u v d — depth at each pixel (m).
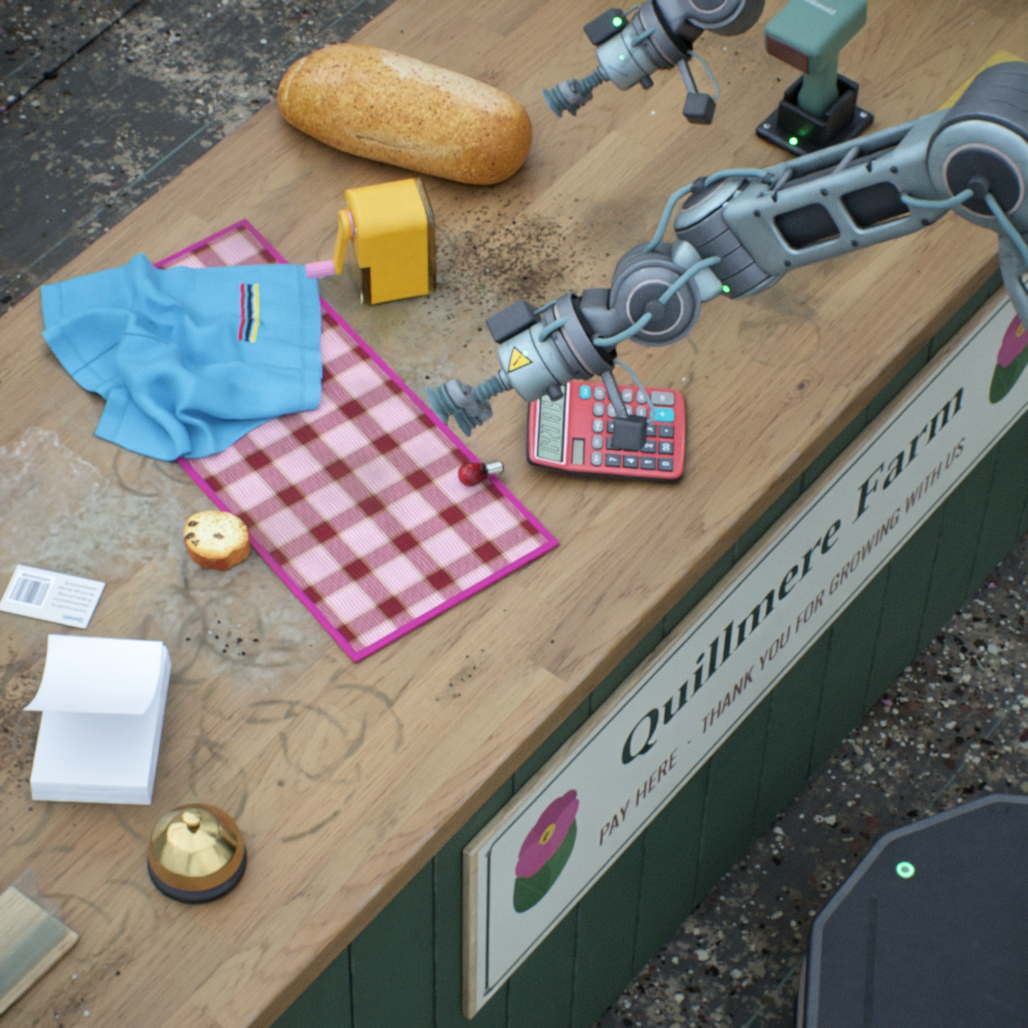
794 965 3.540
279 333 2.944
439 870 2.754
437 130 3.040
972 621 3.875
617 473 2.827
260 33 4.579
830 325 2.975
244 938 2.509
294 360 2.911
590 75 2.843
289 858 2.561
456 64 3.211
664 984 3.520
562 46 3.232
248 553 2.764
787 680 3.351
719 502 2.825
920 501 3.377
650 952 3.453
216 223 3.050
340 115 3.065
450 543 2.781
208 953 2.499
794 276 3.017
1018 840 3.355
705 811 3.350
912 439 3.233
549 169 3.110
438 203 3.075
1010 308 3.284
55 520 2.795
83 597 2.734
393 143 3.058
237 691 2.673
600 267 3.020
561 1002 3.269
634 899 3.297
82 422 2.874
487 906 2.874
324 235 3.042
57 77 4.509
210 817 2.523
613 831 3.074
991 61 3.224
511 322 2.301
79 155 4.399
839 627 3.412
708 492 2.833
